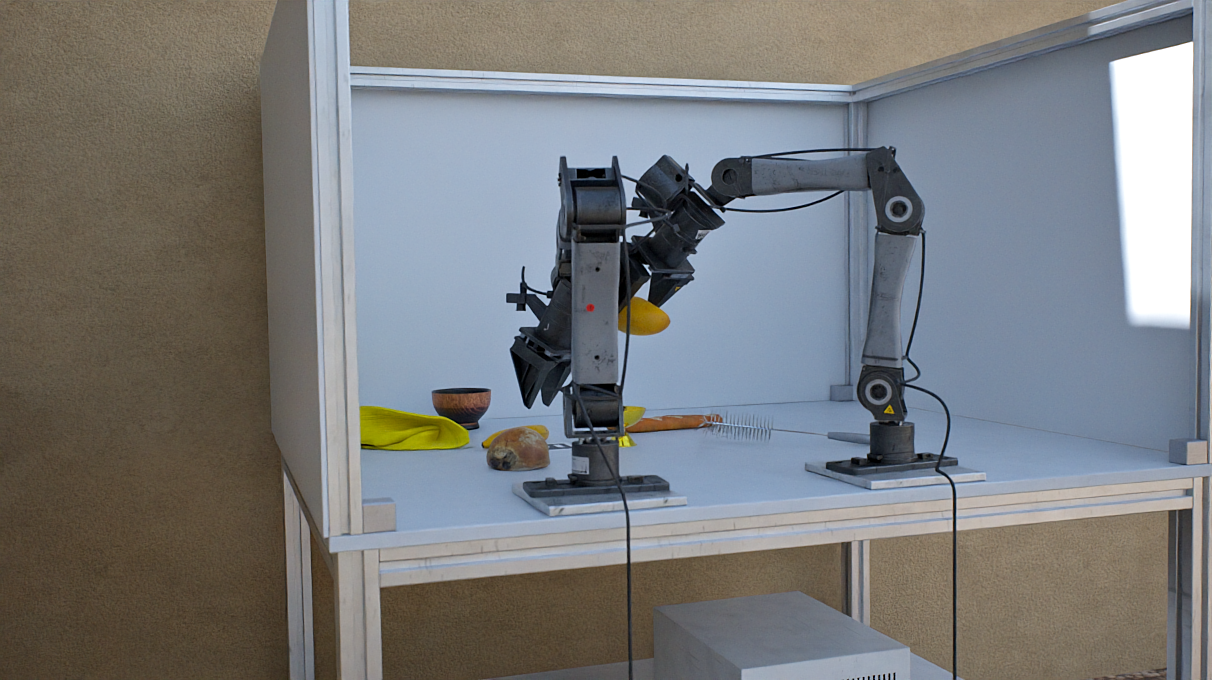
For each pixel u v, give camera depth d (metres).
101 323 2.338
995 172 2.298
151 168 2.352
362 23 2.464
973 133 2.359
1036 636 3.054
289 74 1.624
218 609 2.431
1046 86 2.153
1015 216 2.246
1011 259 2.262
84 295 2.326
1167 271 1.898
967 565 2.980
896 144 2.620
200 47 2.370
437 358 2.482
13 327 2.290
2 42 2.261
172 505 2.394
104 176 2.327
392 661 2.546
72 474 2.335
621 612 2.702
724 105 2.659
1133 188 1.961
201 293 2.392
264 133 2.261
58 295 2.312
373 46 2.473
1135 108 1.951
